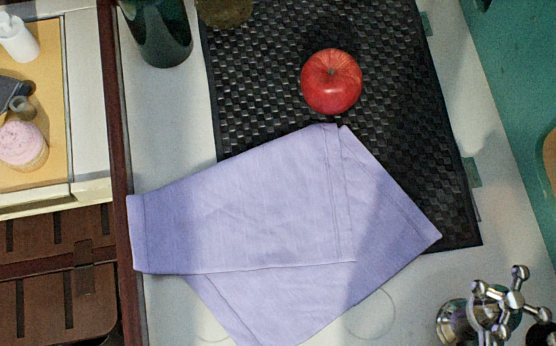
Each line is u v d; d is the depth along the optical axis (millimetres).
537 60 642
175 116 767
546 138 725
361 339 663
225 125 757
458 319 619
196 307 677
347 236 694
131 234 671
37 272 1028
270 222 701
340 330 666
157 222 696
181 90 780
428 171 731
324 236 694
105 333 991
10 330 993
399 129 753
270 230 697
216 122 759
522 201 719
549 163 713
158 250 689
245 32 808
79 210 1070
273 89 776
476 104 768
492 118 760
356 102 767
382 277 682
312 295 676
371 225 703
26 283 1022
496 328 506
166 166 741
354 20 813
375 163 731
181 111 769
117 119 728
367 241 695
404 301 677
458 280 685
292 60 791
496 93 756
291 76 782
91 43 850
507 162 738
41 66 834
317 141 730
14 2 871
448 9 822
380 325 668
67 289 1021
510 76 710
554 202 674
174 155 747
